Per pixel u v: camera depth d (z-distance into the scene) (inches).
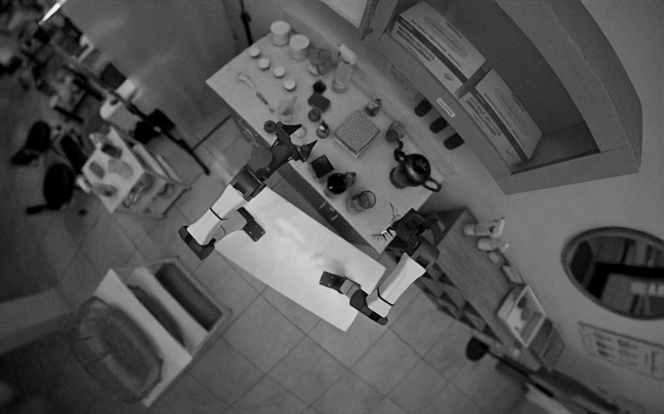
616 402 31.07
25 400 50.76
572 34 7.55
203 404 68.52
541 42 9.20
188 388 68.03
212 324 63.76
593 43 8.01
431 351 80.72
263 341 72.52
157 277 62.60
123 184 43.83
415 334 79.86
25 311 40.94
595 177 11.88
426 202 58.99
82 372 60.66
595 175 11.79
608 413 25.43
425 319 80.50
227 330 70.97
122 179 43.79
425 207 61.49
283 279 41.30
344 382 75.87
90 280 63.69
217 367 69.97
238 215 34.01
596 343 33.34
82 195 63.82
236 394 70.48
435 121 32.91
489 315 45.33
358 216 41.36
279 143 25.19
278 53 40.01
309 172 40.35
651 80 7.33
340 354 75.92
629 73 8.90
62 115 45.53
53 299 55.31
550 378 46.51
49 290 55.57
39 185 59.72
